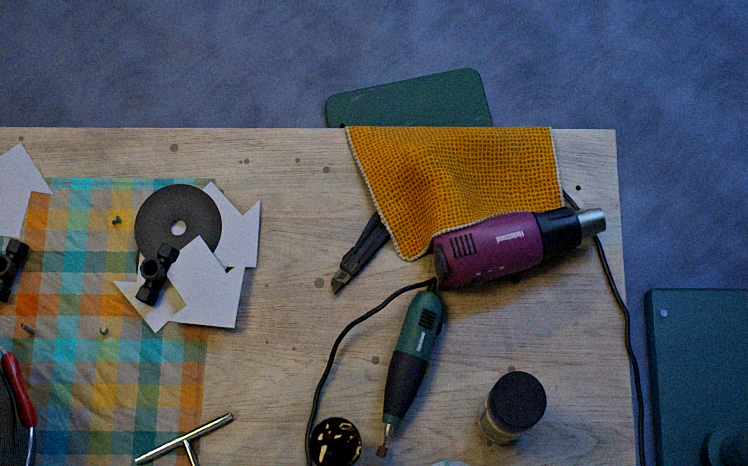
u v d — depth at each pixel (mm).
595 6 2491
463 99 2394
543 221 1321
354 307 1361
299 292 1368
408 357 1291
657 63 2443
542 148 1414
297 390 1330
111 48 2481
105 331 1343
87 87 2451
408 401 1288
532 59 2452
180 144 1435
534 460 1298
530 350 1340
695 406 2158
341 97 2401
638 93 2421
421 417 1317
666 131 2391
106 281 1377
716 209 2332
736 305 2220
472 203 1357
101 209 1407
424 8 2498
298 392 1329
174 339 1352
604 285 1364
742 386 2168
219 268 1351
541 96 2423
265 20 2496
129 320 1360
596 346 1340
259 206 1396
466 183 1379
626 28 2472
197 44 2480
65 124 2424
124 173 1423
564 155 1419
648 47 2456
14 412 1188
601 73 2438
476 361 1337
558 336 1344
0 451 1094
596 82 2431
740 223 2322
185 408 1325
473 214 1339
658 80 2430
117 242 1393
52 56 2477
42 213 1407
